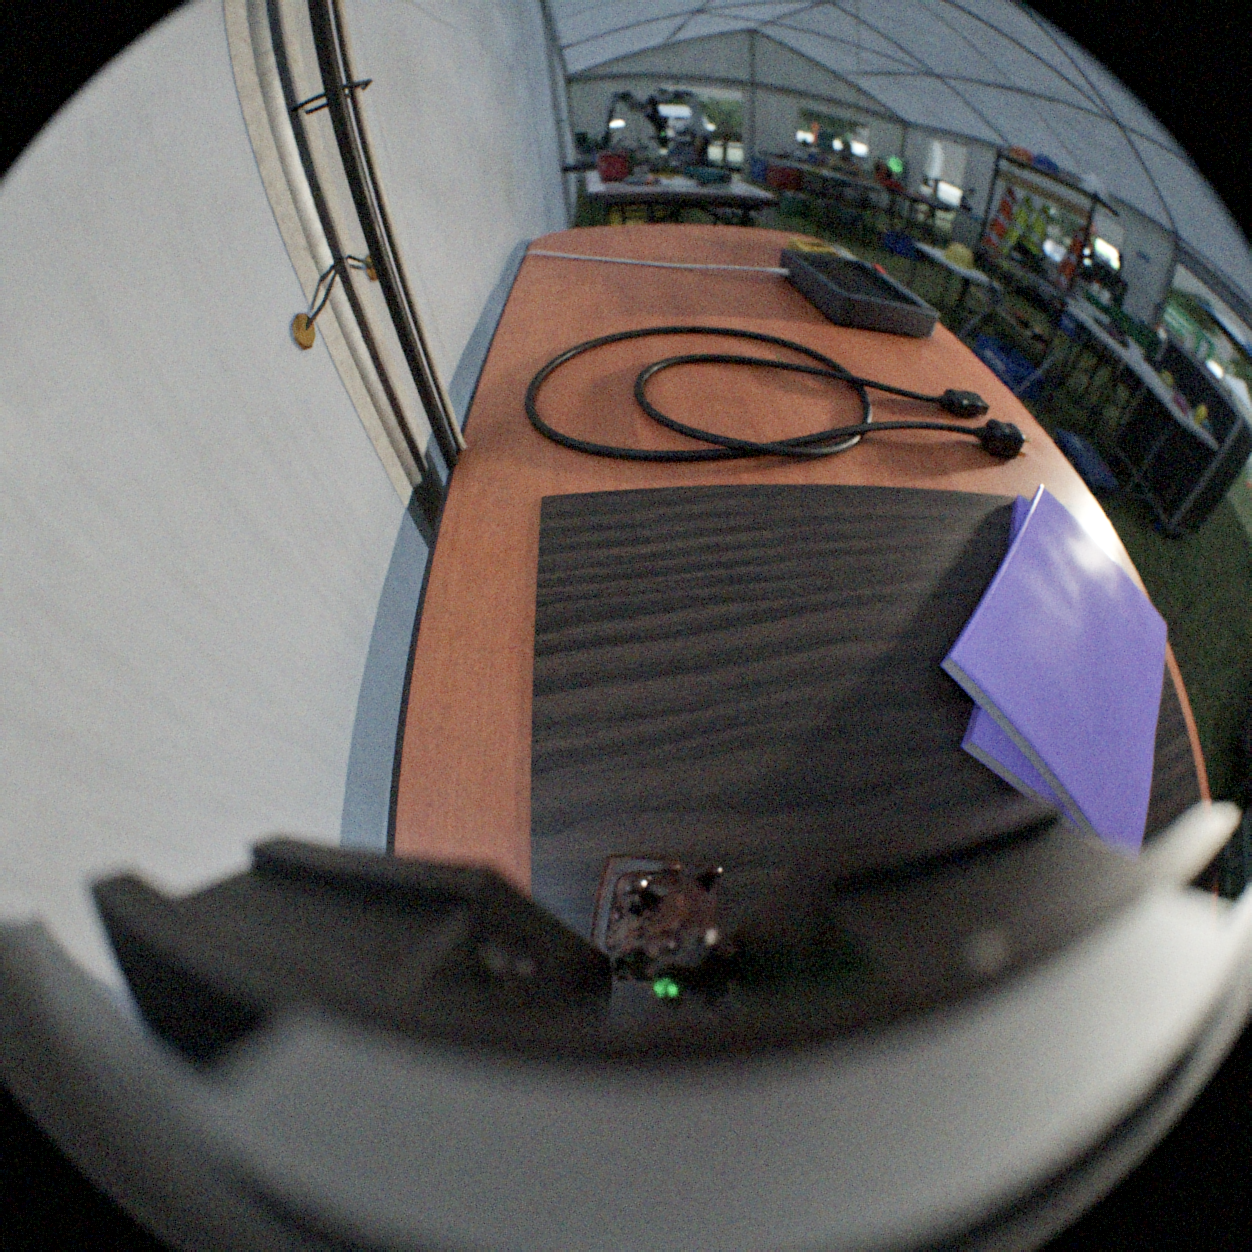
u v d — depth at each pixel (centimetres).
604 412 32.2
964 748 18.1
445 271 34.1
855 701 20.0
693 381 33.9
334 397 19.9
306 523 18.4
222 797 11.9
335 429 20.3
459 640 23.3
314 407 18.2
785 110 386.9
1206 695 72.8
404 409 28.4
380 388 23.6
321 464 19.4
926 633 21.4
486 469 29.8
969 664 18.3
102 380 6.3
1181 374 65.3
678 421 31.1
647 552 25.1
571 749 20.0
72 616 6.5
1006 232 146.7
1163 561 107.1
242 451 13.6
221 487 12.7
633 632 22.7
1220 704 68.1
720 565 24.4
